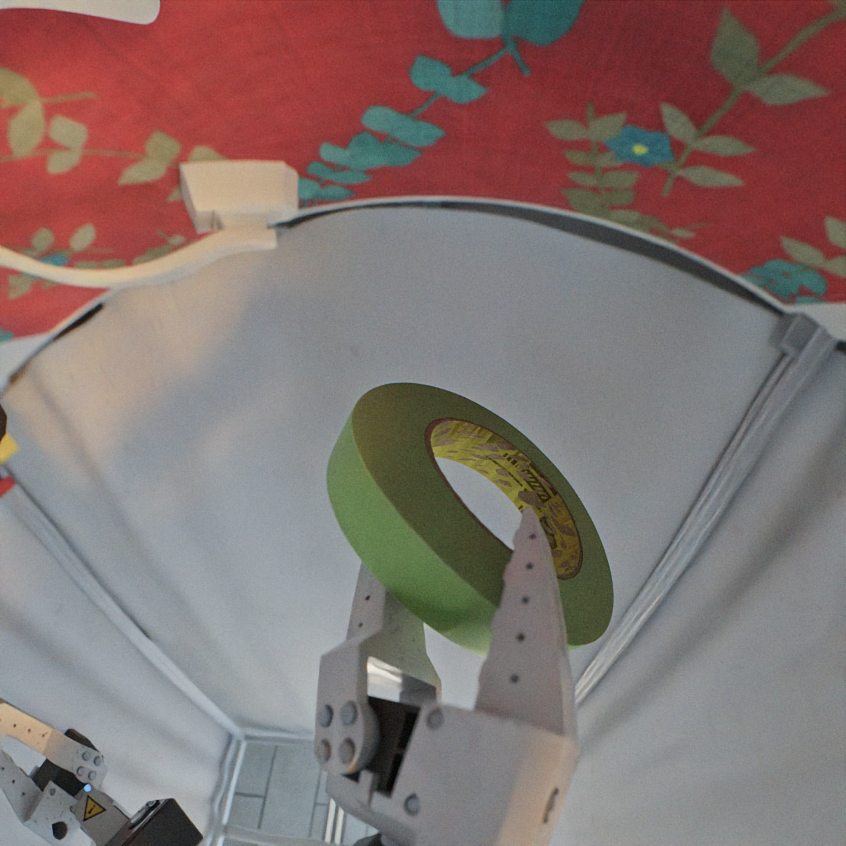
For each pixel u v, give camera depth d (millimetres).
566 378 128
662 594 285
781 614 139
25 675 227
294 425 185
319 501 275
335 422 180
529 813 64
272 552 334
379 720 87
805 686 132
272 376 130
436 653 537
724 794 226
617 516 245
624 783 411
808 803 125
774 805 159
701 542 204
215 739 794
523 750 61
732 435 102
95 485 170
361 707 81
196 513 256
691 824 263
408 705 81
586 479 219
